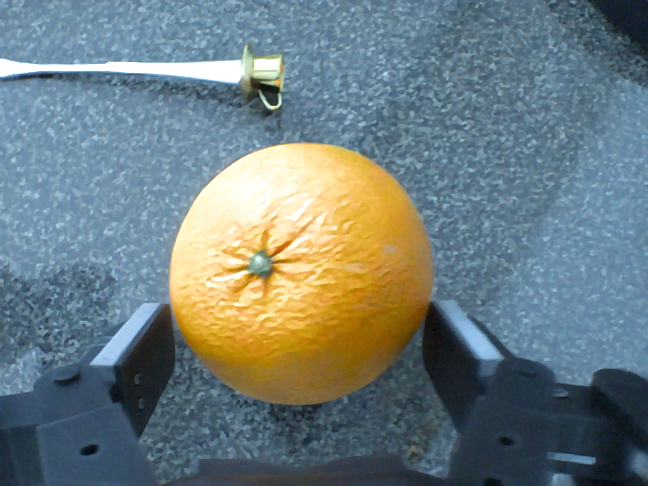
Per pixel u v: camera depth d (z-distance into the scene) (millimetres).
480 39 188
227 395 159
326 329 94
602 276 179
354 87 179
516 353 171
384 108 179
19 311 155
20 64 164
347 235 95
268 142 173
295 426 160
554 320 175
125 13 174
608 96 192
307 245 94
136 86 170
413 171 177
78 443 55
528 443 56
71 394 74
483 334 111
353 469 61
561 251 179
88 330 157
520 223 179
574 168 185
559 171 184
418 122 180
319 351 95
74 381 78
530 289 175
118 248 162
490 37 189
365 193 101
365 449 161
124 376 88
